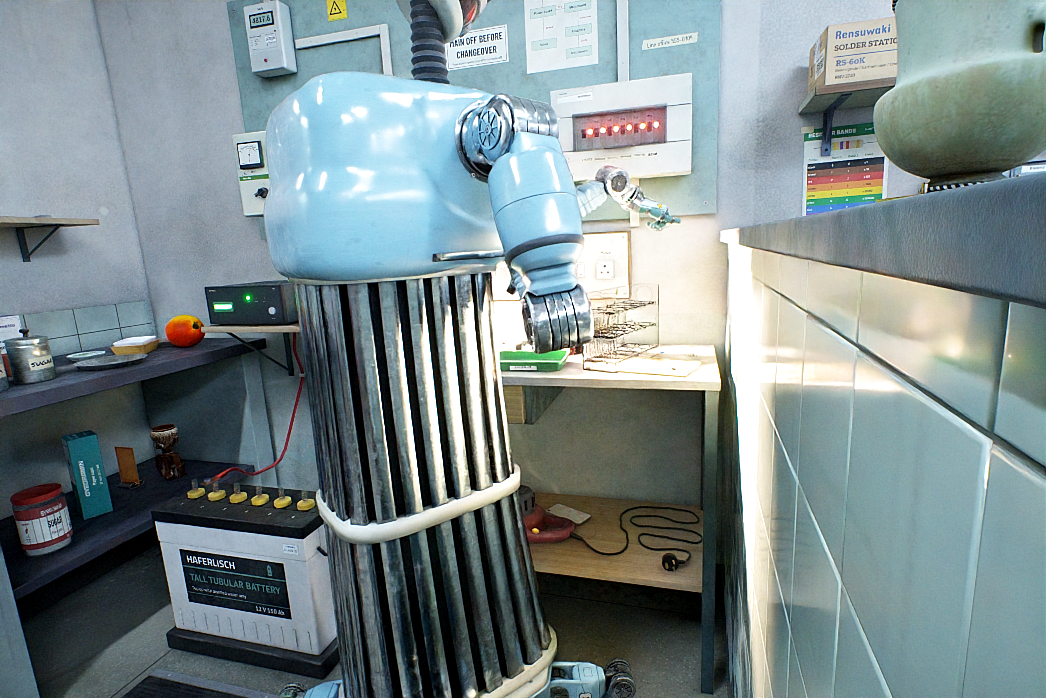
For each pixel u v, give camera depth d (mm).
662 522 1641
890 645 262
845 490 341
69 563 1479
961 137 250
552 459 1853
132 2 1955
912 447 238
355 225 742
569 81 1575
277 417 2151
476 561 979
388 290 816
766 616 690
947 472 206
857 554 315
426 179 797
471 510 951
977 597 183
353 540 863
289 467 2185
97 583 1999
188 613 1615
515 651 1067
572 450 1825
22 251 1789
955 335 200
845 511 343
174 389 2132
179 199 2071
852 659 323
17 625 1351
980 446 182
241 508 1546
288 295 1678
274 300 1660
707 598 1333
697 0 1444
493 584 1012
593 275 1635
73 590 1952
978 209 143
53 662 1612
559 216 734
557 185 739
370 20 1704
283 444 2170
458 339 907
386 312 819
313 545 1470
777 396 613
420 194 789
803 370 476
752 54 1451
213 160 1993
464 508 941
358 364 814
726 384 1527
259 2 1796
